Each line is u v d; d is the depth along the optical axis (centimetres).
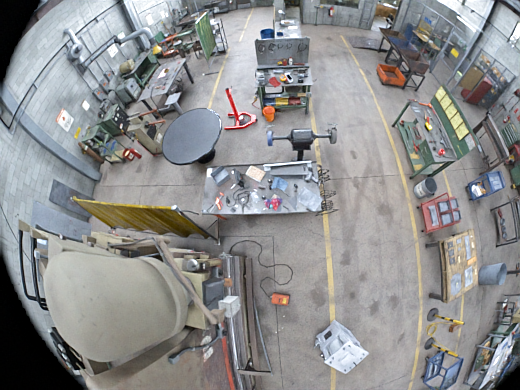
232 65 497.4
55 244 27.7
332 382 166.2
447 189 322.9
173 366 49.8
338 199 320.2
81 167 260.3
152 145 324.2
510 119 344.1
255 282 259.8
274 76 334.8
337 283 258.1
